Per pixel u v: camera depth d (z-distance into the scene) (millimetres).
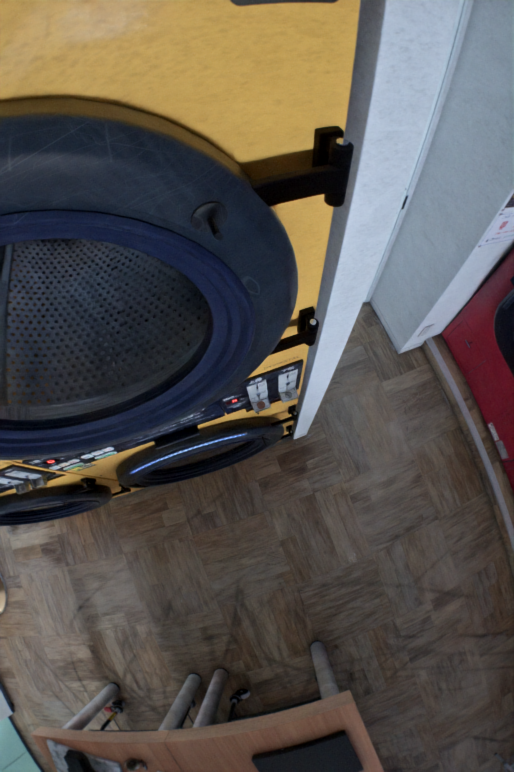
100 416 633
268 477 1846
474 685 1287
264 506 1795
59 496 1093
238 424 1080
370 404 1948
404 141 278
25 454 557
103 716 1334
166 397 632
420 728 1220
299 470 1850
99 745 730
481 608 1481
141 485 1395
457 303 1566
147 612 1610
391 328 2016
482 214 944
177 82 175
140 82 165
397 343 2002
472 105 706
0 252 702
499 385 1535
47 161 151
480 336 1576
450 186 1029
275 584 1648
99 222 210
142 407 641
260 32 151
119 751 725
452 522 1685
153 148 184
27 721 1247
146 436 897
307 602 1604
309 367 902
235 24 141
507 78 516
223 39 151
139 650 1525
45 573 1683
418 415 1908
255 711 1371
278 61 178
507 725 1090
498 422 1619
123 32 123
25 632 1531
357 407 1947
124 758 711
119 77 154
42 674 1423
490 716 1159
